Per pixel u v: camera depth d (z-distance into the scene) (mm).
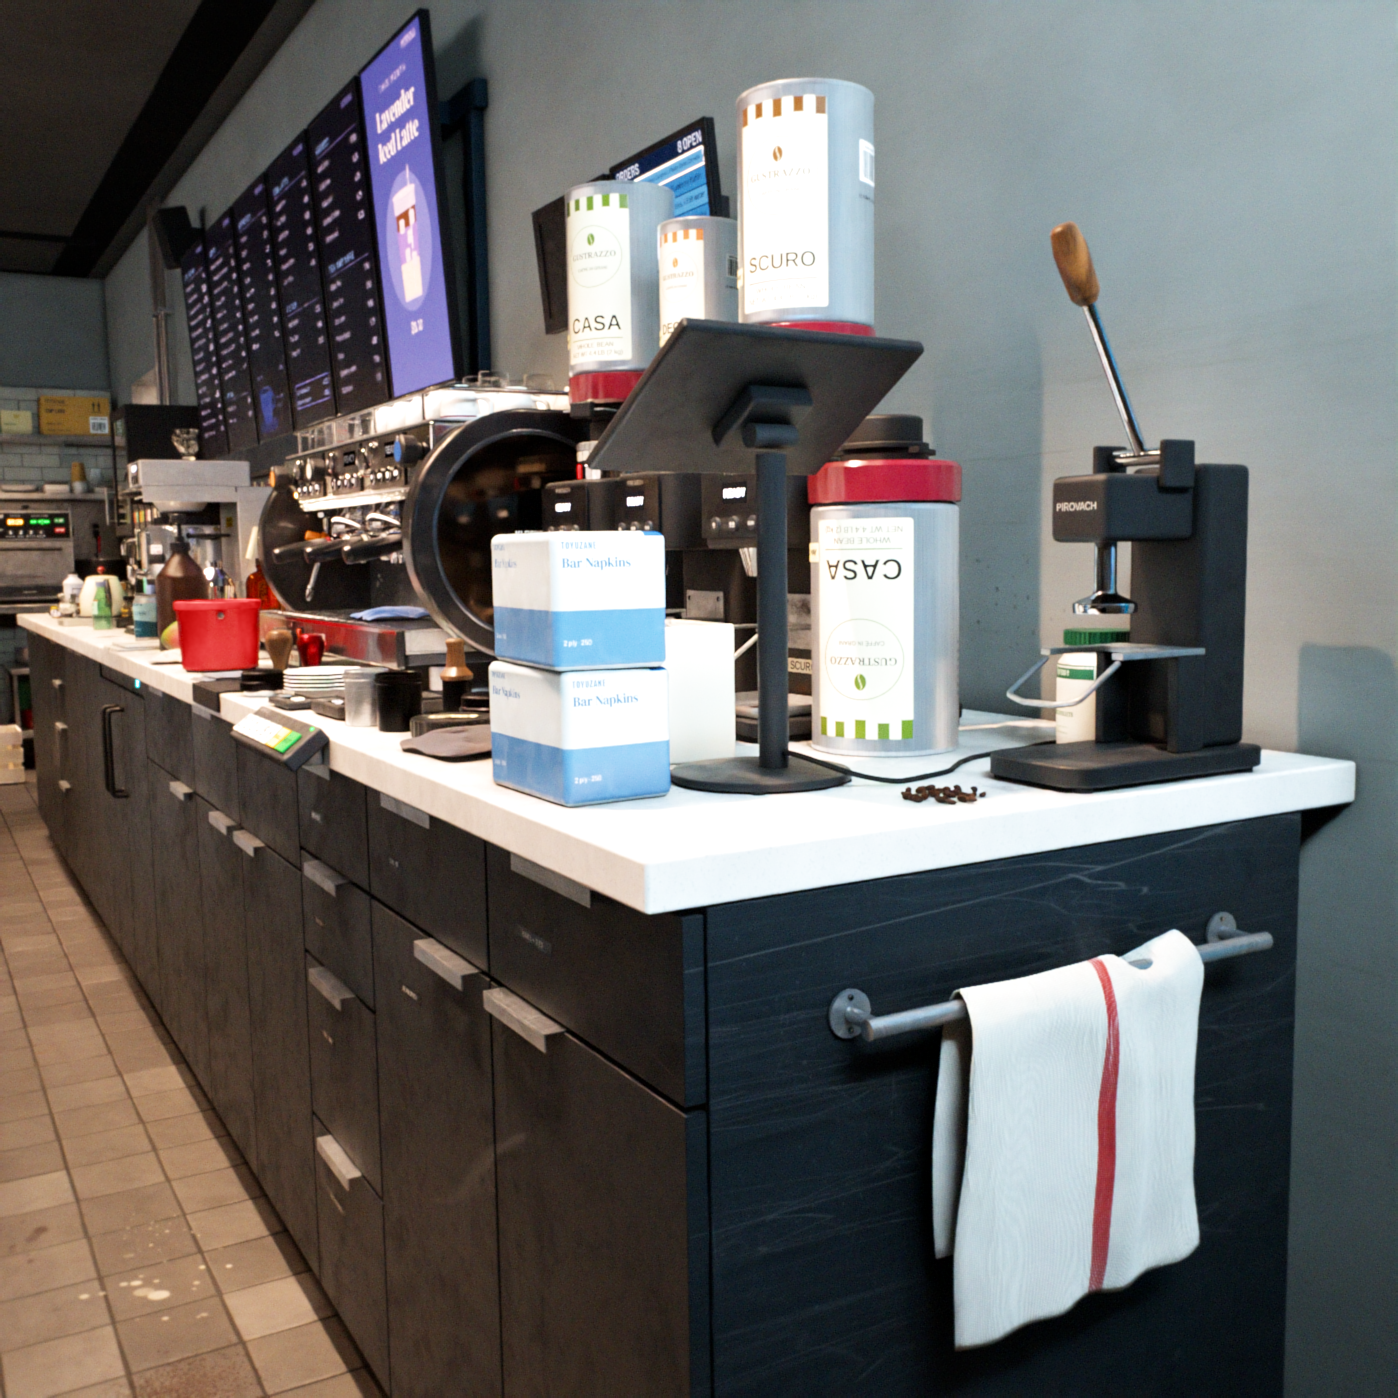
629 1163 1094
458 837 1385
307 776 1888
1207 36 1452
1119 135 1562
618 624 1172
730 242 1780
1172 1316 1291
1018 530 1743
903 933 1092
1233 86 1429
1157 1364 1286
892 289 1926
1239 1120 1315
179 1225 2417
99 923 4438
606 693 1177
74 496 8052
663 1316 1060
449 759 1465
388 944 1615
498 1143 1345
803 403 1247
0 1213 2472
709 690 1414
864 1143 1090
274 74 4661
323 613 2705
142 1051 3276
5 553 7549
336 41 4045
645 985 1049
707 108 2312
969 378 1803
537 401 2215
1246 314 1434
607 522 1941
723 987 1012
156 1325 2102
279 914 2088
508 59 2997
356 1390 1930
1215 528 1273
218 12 4272
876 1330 1112
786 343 1187
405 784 1424
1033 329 1698
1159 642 1318
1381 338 1307
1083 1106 1126
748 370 1203
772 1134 1045
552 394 2166
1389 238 1294
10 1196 2538
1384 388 1308
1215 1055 1290
